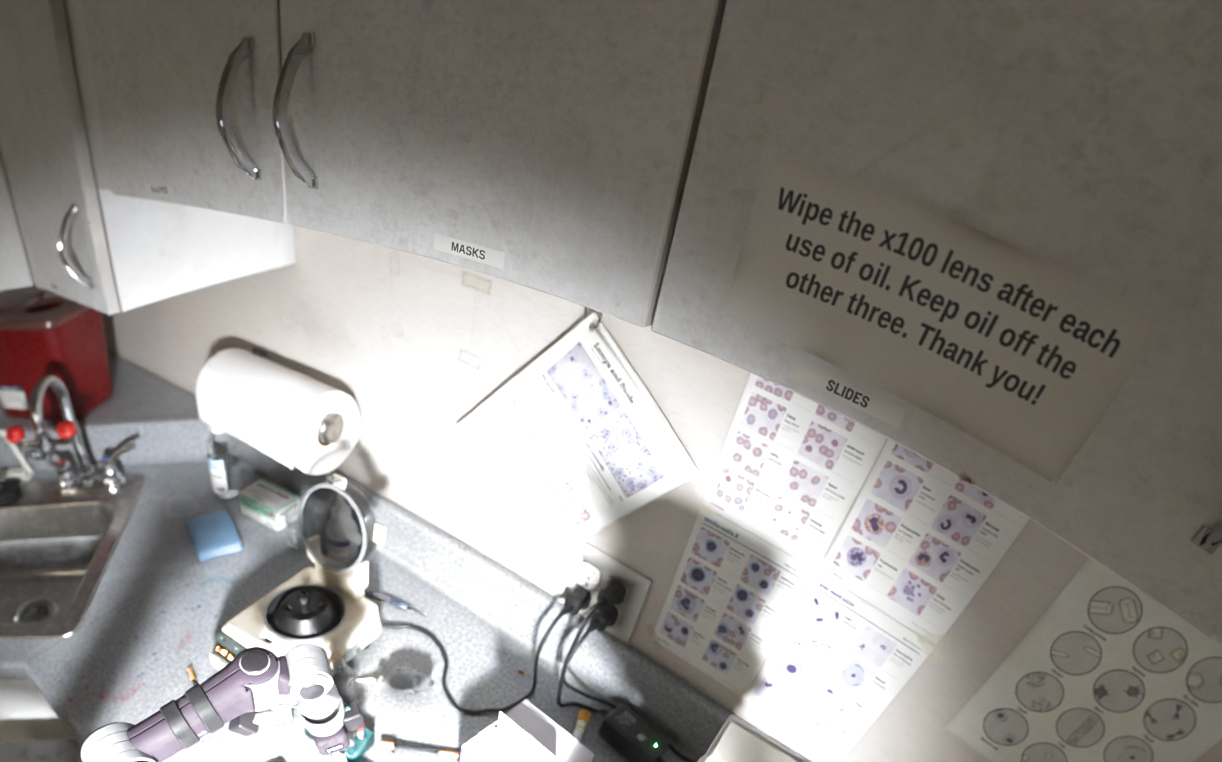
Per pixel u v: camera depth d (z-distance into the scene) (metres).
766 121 0.234
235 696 0.572
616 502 0.787
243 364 1.010
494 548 1.018
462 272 0.750
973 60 0.166
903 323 0.251
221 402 1.024
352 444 1.050
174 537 1.193
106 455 1.333
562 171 0.315
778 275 0.277
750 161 0.251
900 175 0.213
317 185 0.430
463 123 0.331
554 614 0.979
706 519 0.732
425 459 1.005
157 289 0.796
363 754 0.913
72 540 1.324
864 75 0.196
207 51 0.405
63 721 0.931
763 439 0.626
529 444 0.827
